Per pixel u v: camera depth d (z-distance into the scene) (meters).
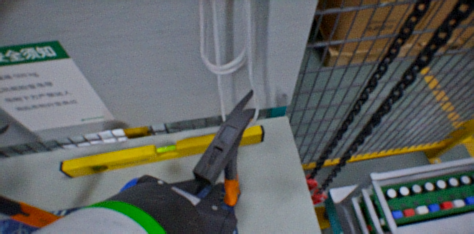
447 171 1.089
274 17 0.484
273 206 0.657
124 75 0.539
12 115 0.580
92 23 0.433
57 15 0.412
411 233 0.937
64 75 0.512
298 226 0.636
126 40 0.471
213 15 0.407
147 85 0.574
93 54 0.484
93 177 0.687
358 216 1.111
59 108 0.587
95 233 0.177
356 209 1.124
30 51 0.457
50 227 0.180
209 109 0.686
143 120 0.677
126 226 0.193
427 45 0.324
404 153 1.537
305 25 0.511
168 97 0.619
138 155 0.661
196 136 0.744
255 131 0.694
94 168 0.679
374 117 0.457
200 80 0.589
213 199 0.352
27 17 0.407
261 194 0.671
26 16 0.406
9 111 0.569
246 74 0.598
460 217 0.963
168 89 0.596
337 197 1.276
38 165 0.701
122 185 0.678
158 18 0.446
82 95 0.566
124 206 0.213
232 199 0.633
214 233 0.304
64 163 0.650
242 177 0.691
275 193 0.672
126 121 0.668
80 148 0.724
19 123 0.606
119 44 0.475
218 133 0.399
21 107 0.565
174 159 0.712
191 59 0.534
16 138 0.650
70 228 0.177
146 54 0.504
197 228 0.251
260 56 0.559
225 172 0.500
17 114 0.580
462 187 1.045
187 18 0.455
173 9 0.437
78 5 0.405
